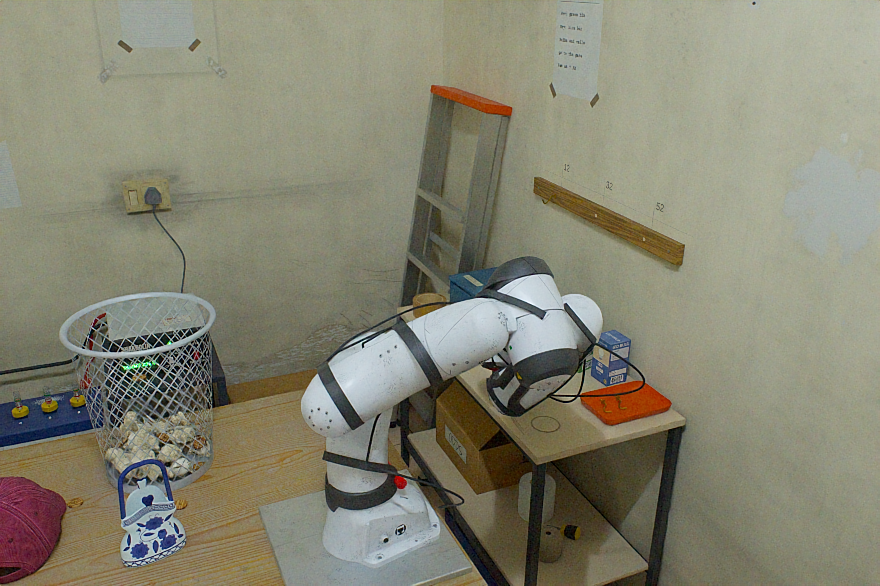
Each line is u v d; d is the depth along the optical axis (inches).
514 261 48.98
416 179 113.59
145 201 97.43
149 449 63.57
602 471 85.98
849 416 54.78
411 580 53.38
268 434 70.55
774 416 61.30
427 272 104.79
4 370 99.45
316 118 104.18
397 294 119.40
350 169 108.82
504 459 87.33
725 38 60.17
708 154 63.71
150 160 97.44
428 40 106.63
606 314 80.72
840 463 56.10
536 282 48.17
